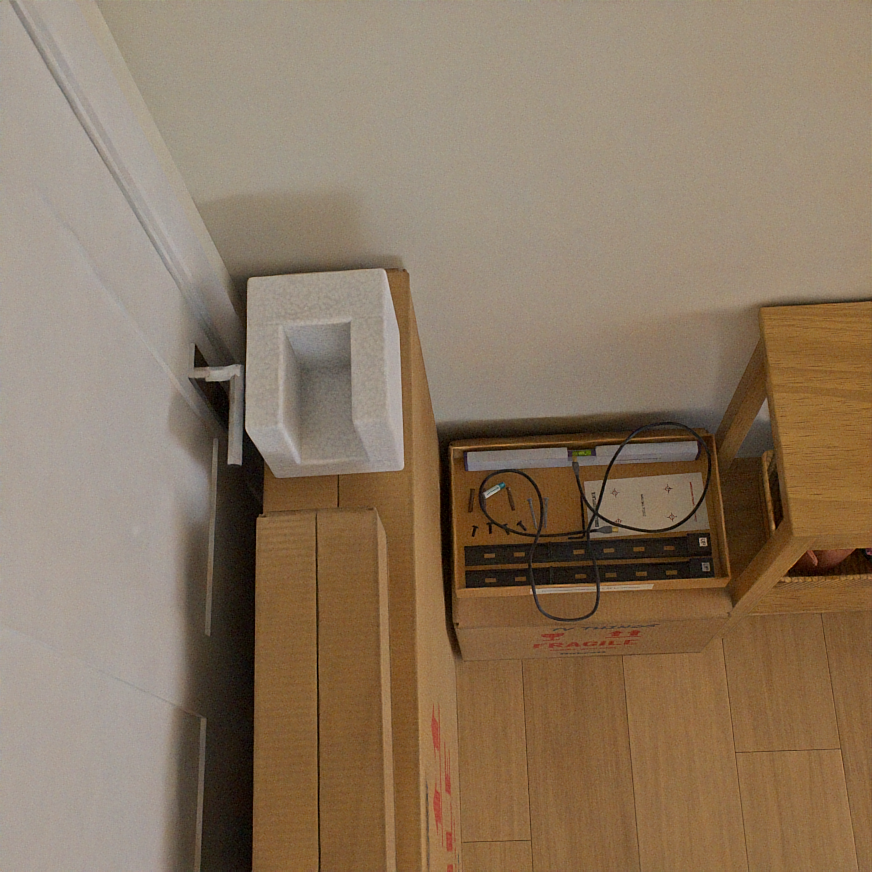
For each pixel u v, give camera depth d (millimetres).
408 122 1168
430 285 1499
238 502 1465
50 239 892
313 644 1145
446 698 1812
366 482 1311
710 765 2091
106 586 963
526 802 2090
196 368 1266
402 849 1170
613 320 1612
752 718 2115
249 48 1056
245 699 1450
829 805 2053
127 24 1022
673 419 1984
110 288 1015
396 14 1020
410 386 1350
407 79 1104
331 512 1196
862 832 2034
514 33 1047
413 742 1206
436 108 1148
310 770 1102
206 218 1330
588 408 1924
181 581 1209
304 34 1041
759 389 1714
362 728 1112
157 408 1153
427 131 1184
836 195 1321
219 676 1325
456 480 1964
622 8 1020
